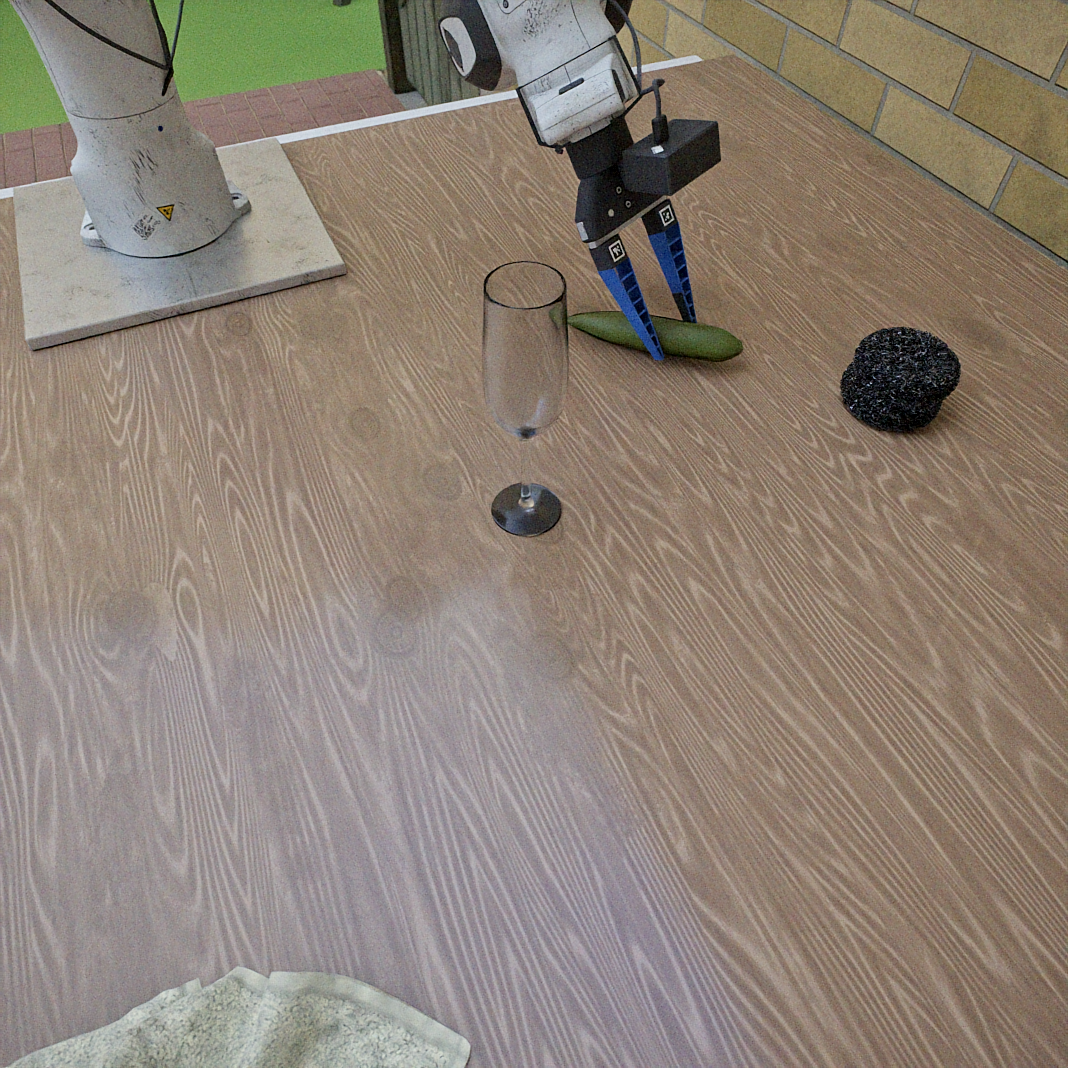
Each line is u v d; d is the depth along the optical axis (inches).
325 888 18.66
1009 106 36.13
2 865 18.99
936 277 34.29
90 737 21.04
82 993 17.31
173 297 32.45
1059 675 22.16
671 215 28.73
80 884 18.72
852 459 27.43
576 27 24.04
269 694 21.82
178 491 26.54
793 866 18.96
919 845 19.26
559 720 21.33
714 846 19.25
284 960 17.71
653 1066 16.46
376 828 19.53
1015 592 23.93
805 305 33.03
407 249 35.72
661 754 20.72
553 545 25.08
